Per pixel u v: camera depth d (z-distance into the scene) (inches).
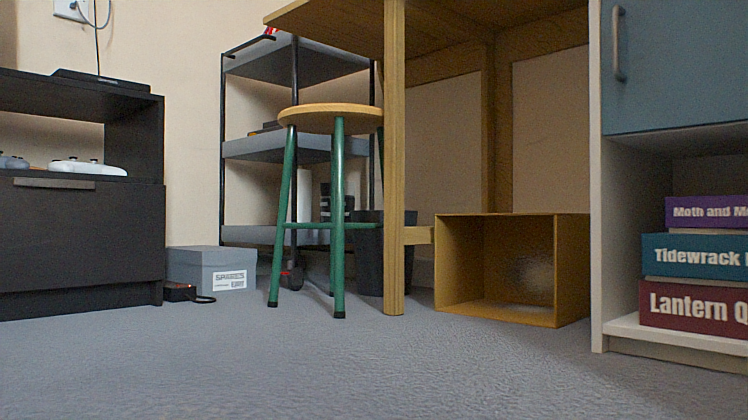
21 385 24.18
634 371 26.67
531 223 47.21
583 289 41.01
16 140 52.86
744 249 25.91
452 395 22.95
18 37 53.11
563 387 24.09
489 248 50.14
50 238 39.54
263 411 20.98
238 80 71.44
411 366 27.48
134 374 25.94
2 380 24.92
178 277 56.62
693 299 27.73
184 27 65.94
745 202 26.97
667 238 28.37
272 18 50.52
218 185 69.03
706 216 28.33
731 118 25.77
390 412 20.90
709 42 26.52
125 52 60.69
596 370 26.83
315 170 76.82
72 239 40.62
